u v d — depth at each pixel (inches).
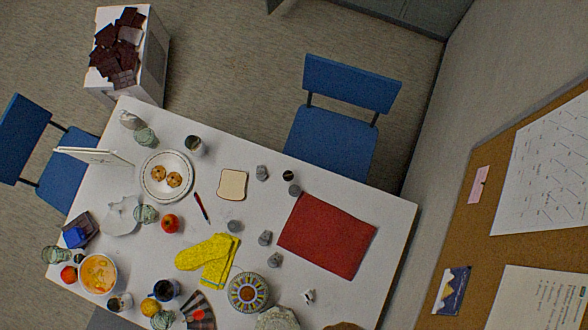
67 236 59.59
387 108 70.59
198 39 101.33
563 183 26.32
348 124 78.13
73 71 100.38
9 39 102.76
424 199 66.78
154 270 62.64
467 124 57.30
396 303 59.37
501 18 56.54
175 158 65.54
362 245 62.12
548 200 27.61
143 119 67.20
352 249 62.34
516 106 41.11
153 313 60.24
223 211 64.25
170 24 102.28
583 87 27.40
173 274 62.51
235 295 58.86
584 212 22.71
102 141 66.60
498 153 40.71
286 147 77.45
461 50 77.58
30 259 91.55
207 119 97.41
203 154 65.45
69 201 76.01
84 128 97.46
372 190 64.58
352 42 100.64
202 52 100.64
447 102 75.02
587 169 23.86
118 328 71.51
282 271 62.46
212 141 66.35
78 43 101.86
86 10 103.70
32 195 94.49
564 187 26.02
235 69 99.66
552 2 38.78
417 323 45.55
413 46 100.32
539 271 25.33
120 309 57.48
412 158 90.38
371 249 62.90
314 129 78.03
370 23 101.59
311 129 78.04
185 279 62.36
